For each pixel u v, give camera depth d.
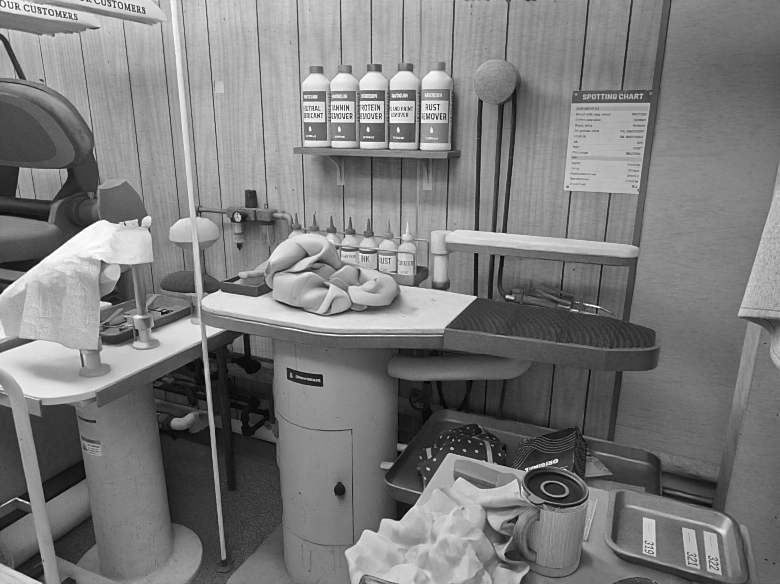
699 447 1.618
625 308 1.601
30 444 1.142
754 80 1.352
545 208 1.625
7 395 1.128
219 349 1.992
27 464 1.147
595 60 1.479
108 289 1.320
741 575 0.710
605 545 0.795
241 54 1.903
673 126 1.444
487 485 0.898
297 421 1.517
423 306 1.461
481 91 1.519
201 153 2.075
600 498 0.894
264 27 1.843
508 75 1.480
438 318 1.372
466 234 1.571
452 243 1.571
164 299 1.888
